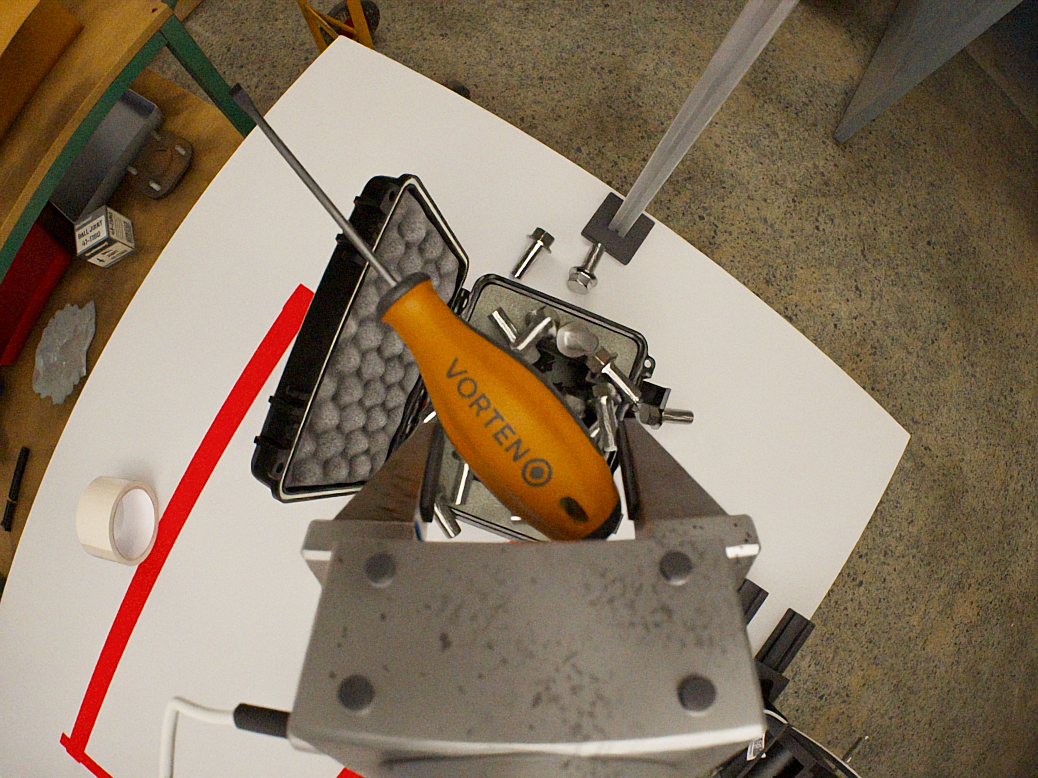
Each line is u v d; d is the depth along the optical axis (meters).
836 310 1.361
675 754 0.069
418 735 0.069
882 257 1.378
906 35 1.137
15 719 0.477
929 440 1.357
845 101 1.403
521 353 0.423
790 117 1.387
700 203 1.358
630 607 0.084
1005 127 1.450
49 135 0.425
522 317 0.467
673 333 0.538
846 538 0.536
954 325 1.381
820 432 0.541
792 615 0.517
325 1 1.349
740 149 1.372
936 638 1.330
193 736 0.495
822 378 0.544
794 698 1.303
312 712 0.071
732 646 0.077
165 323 0.518
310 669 0.077
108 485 0.440
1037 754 1.330
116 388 0.512
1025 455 1.377
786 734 0.349
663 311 0.539
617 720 0.069
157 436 0.512
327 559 0.115
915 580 1.335
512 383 0.137
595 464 0.142
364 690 0.073
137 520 0.497
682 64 1.380
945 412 1.365
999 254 1.408
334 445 0.344
